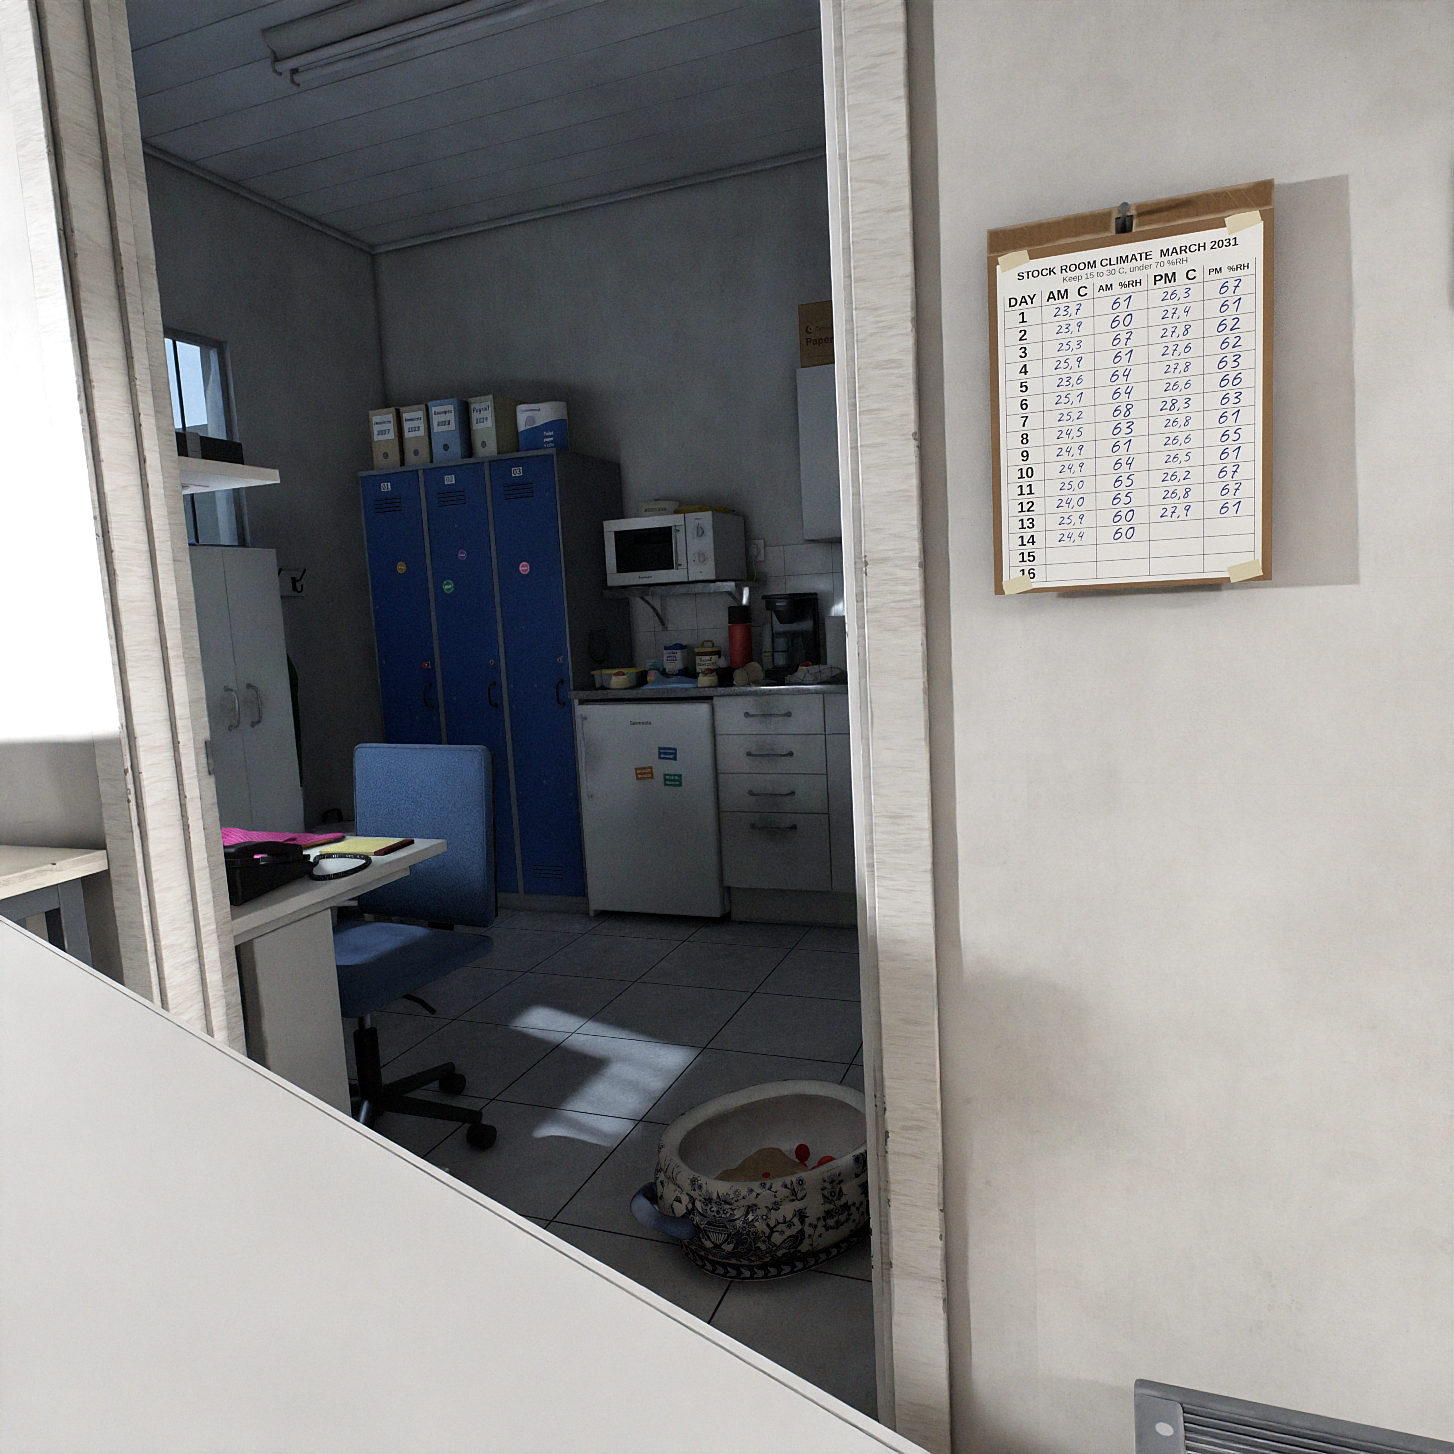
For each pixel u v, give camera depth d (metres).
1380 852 0.869
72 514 1.349
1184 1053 0.948
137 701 1.379
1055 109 0.884
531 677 4.001
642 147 3.779
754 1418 0.070
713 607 4.270
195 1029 0.144
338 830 3.795
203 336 3.807
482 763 2.370
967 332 0.933
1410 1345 0.911
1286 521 0.862
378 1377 0.075
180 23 2.858
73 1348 0.080
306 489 4.249
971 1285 1.053
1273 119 0.828
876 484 0.969
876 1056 1.056
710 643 4.296
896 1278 1.069
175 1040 0.140
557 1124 2.393
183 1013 1.443
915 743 0.988
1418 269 0.807
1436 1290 0.898
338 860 1.973
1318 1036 0.905
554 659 3.954
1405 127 0.798
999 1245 1.036
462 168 3.872
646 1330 0.079
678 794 3.773
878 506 0.971
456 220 4.370
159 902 1.408
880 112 0.924
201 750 1.475
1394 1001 0.880
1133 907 0.947
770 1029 2.861
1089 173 0.881
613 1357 0.076
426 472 4.051
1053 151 0.889
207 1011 1.475
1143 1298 0.991
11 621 1.435
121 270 1.351
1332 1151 0.913
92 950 1.464
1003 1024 1.005
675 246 4.134
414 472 4.070
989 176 0.910
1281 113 0.826
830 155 1.078
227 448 1.683
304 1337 0.080
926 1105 1.032
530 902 4.155
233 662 3.308
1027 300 0.890
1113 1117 0.979
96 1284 0.088
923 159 0.927
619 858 3.898
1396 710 0.852
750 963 3.398
